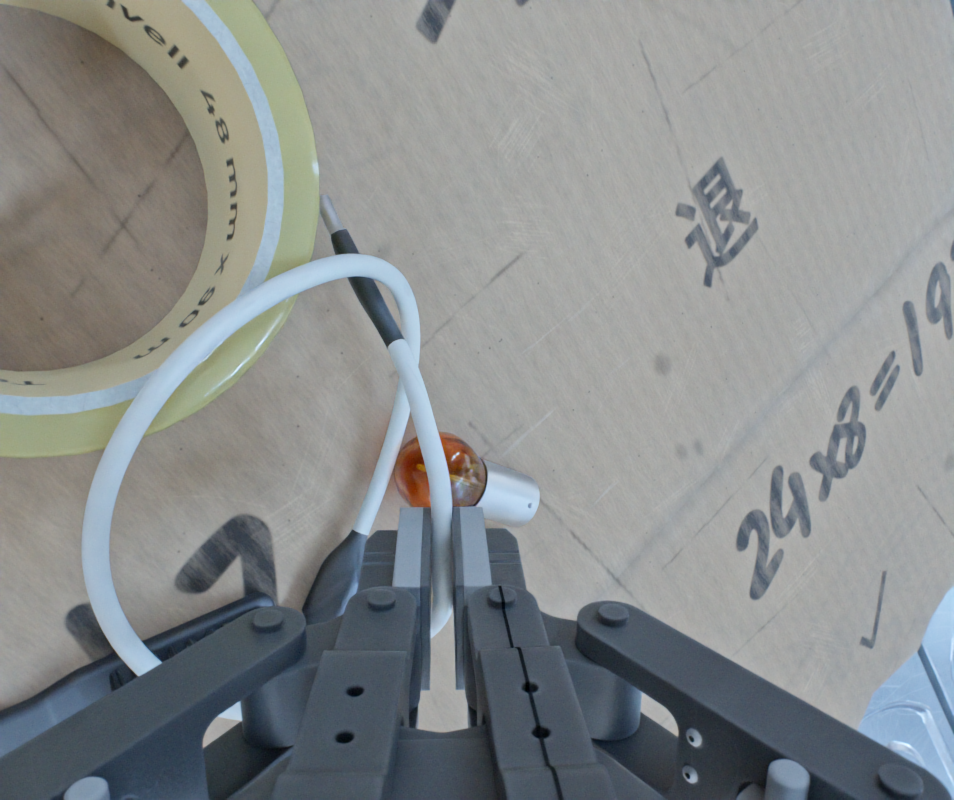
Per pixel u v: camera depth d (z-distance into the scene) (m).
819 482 0.328
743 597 0.313
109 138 0.186
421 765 0.108
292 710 0.135
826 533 0.334
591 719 0.138
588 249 0.258
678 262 0.277
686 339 0.283
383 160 0.220
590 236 0.257
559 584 0.267
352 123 0.214
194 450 0.203
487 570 0.156
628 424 0.274
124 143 0.188
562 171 0.249
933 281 0.350
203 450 0.204
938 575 0.380
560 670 0.117
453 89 0.227
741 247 0.291
